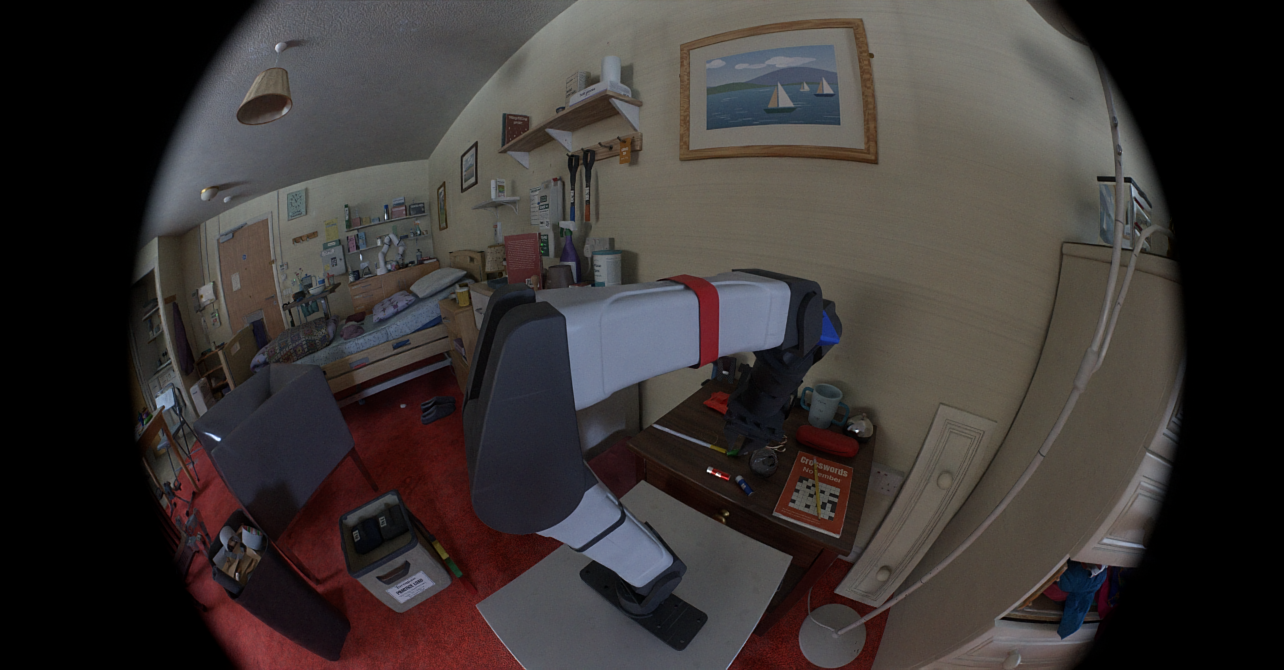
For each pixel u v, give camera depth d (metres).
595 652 0.265
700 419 0.755
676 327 0.180
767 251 0.785
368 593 0.533
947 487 0.495
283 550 0.328
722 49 0.609
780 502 0.487
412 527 0.657
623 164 0.998
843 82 0.468
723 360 0.903
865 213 0.581
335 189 2.035
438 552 0.739
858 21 0.340
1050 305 0.287
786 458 0.608
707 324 0.192
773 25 0.480
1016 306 0.366
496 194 1.479
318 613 0.257
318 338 1.183
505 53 1.171
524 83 1.218
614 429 1.222
